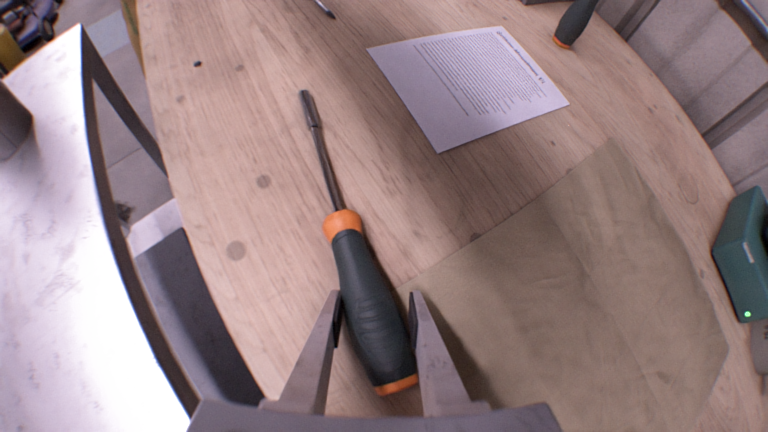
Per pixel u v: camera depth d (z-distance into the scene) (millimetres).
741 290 237
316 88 268
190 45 272
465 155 264
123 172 1098
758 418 197
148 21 281
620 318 227
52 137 278
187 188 218
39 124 280
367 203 235
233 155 233
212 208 215
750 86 261
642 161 307
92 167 277
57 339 201
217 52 272
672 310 238
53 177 260
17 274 209
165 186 1111
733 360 227
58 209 249
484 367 199
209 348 720
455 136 268
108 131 1153
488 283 224
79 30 353
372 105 269
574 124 304
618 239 256
